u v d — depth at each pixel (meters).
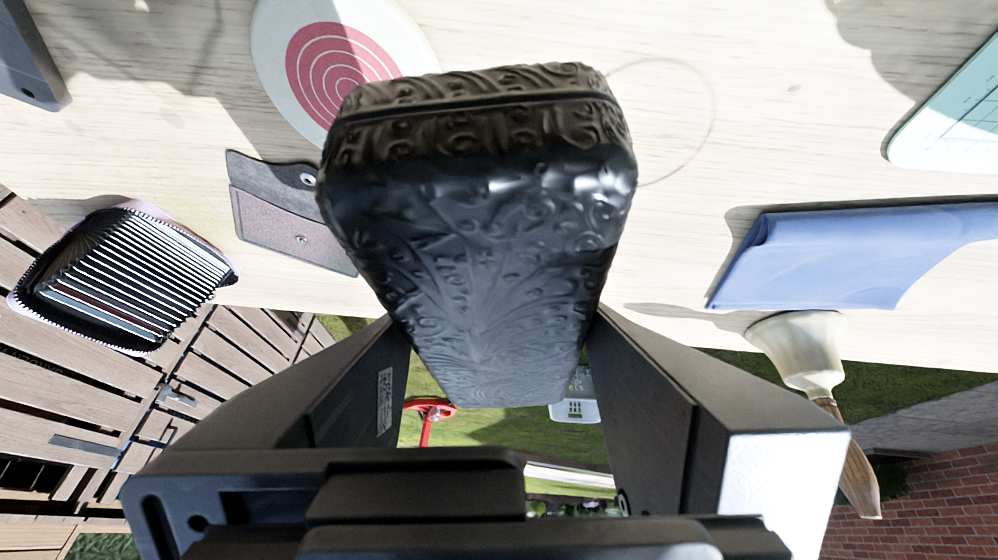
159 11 0.179
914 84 0.172
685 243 0.276
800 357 0.325
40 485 1.608
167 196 0.291
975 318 0.316
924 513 3.566
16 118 0.241
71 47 0.198
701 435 0.065
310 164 0.249
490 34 0.173
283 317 1.951
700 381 0.072
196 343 1.416
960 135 0.186
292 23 0.169
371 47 0.174
